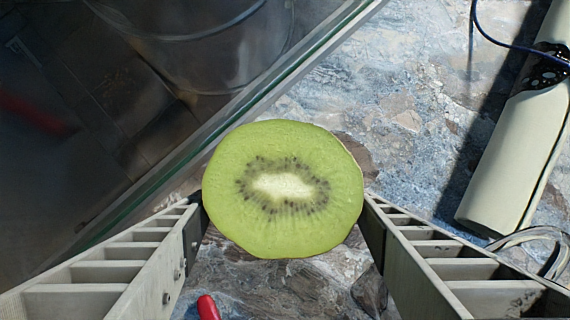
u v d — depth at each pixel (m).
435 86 0.323
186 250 0.115
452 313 0.072
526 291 0.080
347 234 0.135
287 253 0.132
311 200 0.137
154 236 0.111
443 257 0.102
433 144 0.318
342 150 0.143
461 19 0.330
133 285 0.080
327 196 0.138
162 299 0.094
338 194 0.139
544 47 0.289
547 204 0.310
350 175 0.141
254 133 0.143
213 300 0.297
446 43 0.327
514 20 0.329
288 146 0.142
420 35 0.329
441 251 0.102
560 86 0.274
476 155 0.316
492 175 0.276
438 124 0.319
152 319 0.087
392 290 0.109
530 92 0.281
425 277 0.085
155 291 0.089
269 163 0.140
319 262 0.308
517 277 0.087
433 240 0.104
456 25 0.329
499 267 0.091
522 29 0.328
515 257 0.306
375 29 0.330
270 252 0.132
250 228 0.134
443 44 0.327
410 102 0.322
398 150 0.318
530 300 0.080
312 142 0.143
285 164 0.140
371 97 0.323
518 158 0.270
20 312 0.078
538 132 0.271
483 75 0.324
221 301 0.306
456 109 0.321
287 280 0.307
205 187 0.136
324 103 0.323
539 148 0.270
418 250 0.102
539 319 0.068
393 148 0.318
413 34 0.329
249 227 0.134
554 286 0.080
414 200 0.313
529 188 0.268
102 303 0.079
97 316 0.080
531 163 0.269
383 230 0.115
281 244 0.133
